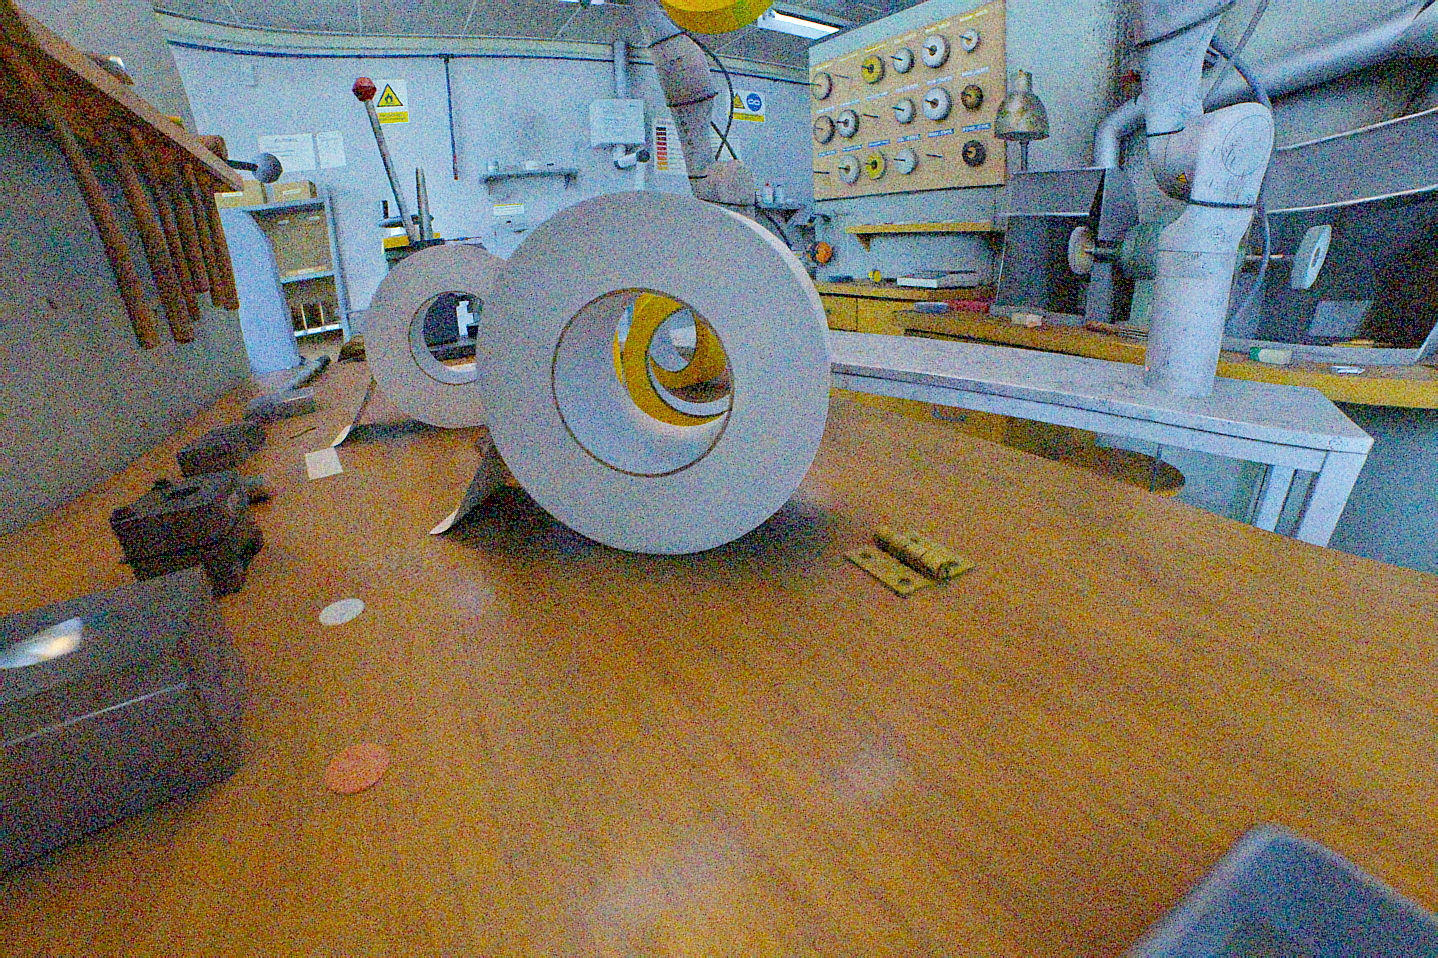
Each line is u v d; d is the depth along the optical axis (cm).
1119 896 10.3
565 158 367.7
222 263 78.5
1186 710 14.9
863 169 242.0
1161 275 61.6
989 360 83.7
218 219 76.8
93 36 61.5
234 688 16.7
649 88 379.7
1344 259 105.8
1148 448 166.3
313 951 10.1
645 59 371.4
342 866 12.0
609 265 22.9
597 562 26.6
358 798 14.0
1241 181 52.9
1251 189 53.5
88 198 43.6
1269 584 20.3
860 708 17.1
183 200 63.0
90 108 47.3
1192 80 54.8
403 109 308.4
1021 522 27.8
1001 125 136.2
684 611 22.7
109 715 12.3
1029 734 15.2
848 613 21.9
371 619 22.5
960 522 28.3
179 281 60.3
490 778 15.0
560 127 359.4
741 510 25.5
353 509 33.8
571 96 356.1
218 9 238.0
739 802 14.2
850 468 36.1
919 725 16.2
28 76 41.0
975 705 16.7
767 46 373.9
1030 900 10.6
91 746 12.2
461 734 16.6
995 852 11.9
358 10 252.0
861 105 232.1
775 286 21.9
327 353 327.3
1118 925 9.8
